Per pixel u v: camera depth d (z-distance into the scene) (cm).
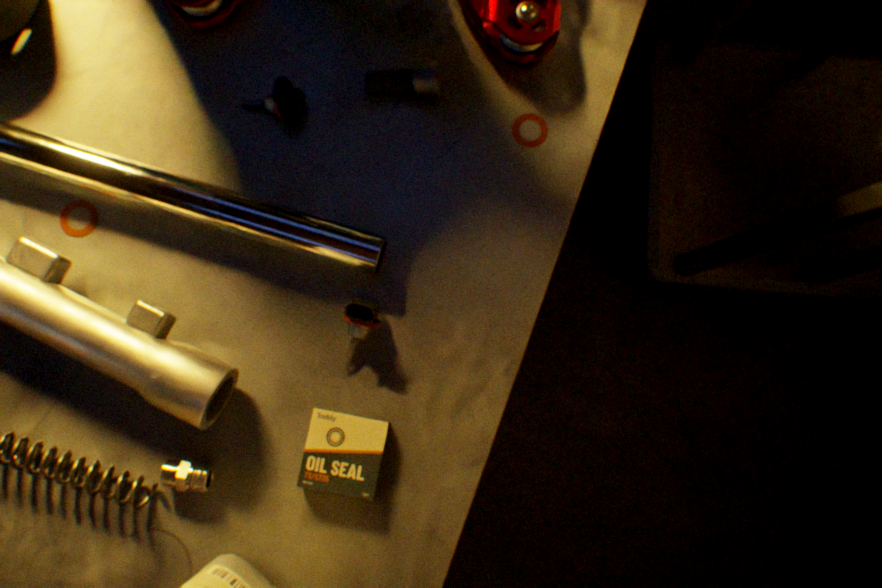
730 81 136.8
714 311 143.1
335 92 58.4
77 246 55.3
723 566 133.2
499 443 136.8
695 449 137.5
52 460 51.7
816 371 141.1
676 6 156.8
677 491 135.8
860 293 129.0
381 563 51.1
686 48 134.1
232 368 50.2
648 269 130.0
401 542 51.5
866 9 118.5
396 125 58.0
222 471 52.2
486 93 58.7
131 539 51.1
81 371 53.4
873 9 117.4
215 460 52.3
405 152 57.5
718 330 142.3
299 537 51.4
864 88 137.2
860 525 135.3
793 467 137.2
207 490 50.8
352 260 52.6
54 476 49.4
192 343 54.0
